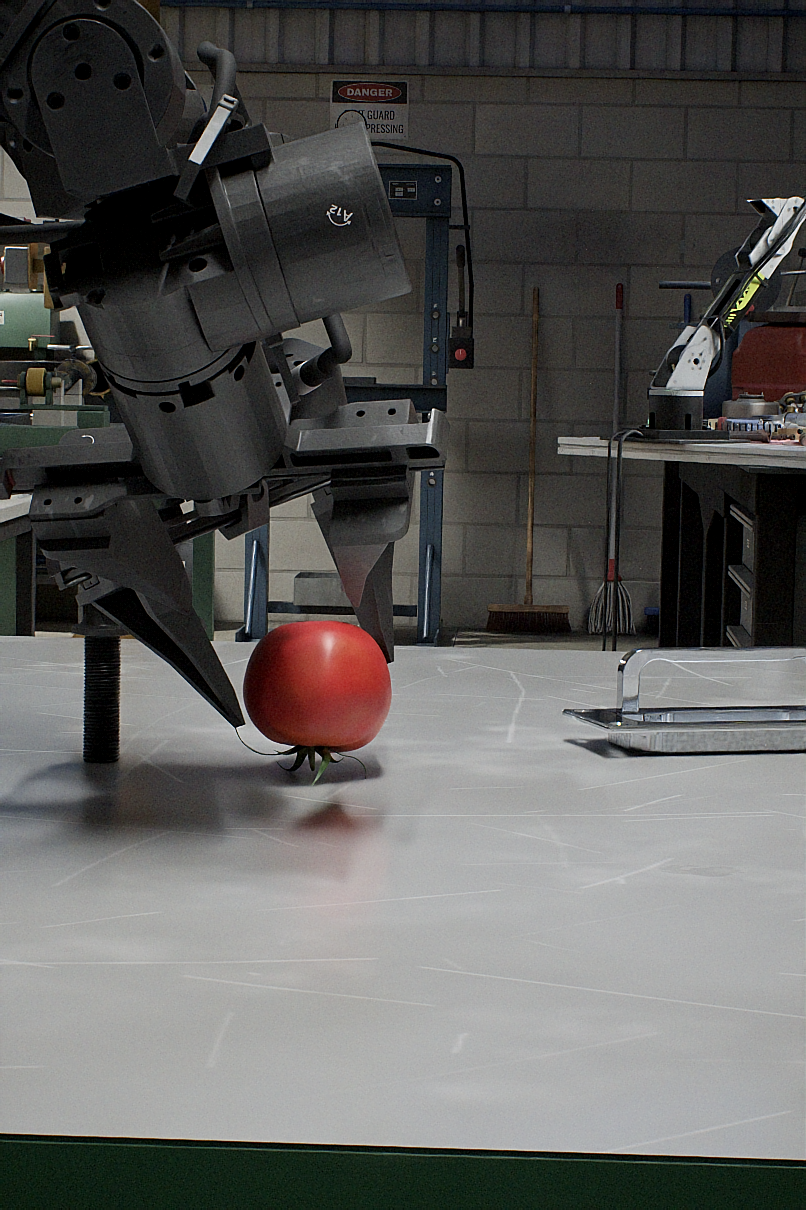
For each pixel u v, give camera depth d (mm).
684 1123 691
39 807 1132
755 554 4866
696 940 905
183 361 1015
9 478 1109
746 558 5379
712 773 1260
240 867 1013
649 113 11032
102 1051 749
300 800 1163
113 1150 670
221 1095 708
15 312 10902
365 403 1099
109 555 1101
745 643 5153
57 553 1103
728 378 7305
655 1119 695
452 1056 752
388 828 1100
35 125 990
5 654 1667
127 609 1219
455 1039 770
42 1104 696
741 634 5313
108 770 1232
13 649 1694
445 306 10439
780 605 4849
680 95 11021
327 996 817
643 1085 726
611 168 11057
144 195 1023
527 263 11104
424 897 965
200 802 1152
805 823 1132
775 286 7237
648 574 11189
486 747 1326
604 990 832
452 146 11075
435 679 1588
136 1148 670
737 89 11011
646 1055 757
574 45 11002
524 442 11163
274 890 972
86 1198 671
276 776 1225
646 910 951
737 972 860
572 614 11215
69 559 1105
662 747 1313
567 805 1164
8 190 11161
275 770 1242
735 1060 754
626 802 1175
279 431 1074
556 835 1093
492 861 1035
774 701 1522
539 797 1183
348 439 1080
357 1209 668
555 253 11094
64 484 1103
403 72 11028
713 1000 822
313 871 1008
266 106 11092
